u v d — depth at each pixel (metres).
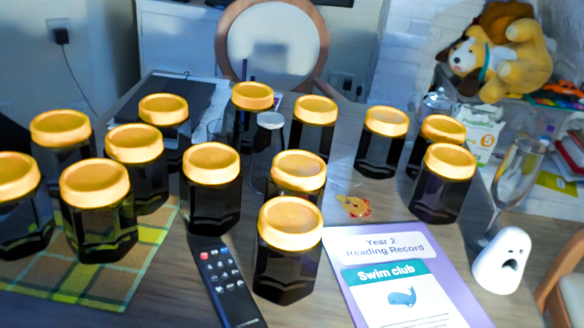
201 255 0.657
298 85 1.643
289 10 1.538
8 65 1.661
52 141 0.677
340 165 0.967
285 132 1.061
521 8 2.148
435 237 0.802
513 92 2.223
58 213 0.725
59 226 0.702
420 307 0.649
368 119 0.877
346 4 1.978
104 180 0.600
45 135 0.672
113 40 2.027
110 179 0.603
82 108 1.930
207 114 1.040
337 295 0.660
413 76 2.264
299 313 0.624
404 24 2.131
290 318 0.615
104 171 0.617
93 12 1.805
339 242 0.751
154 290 0.626
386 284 0.679
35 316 0.567
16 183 0.569
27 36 1.655
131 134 0.707
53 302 0.588
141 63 2.051
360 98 2.493
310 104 0.894
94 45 1.857
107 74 2.020
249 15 1.506
